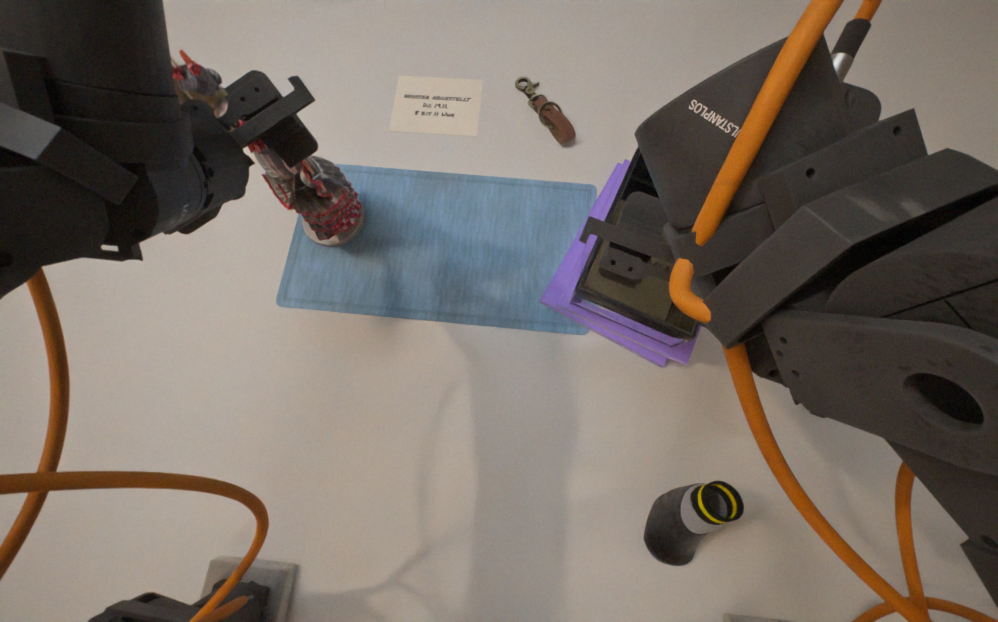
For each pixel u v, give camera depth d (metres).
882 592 0.168
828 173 0.107
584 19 0.617
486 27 0.615
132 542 0.433
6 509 0.443
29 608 0.418
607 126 0.566
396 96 0.582
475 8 0.625
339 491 0.445
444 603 0.416
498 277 0.506
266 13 0.627
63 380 0.211
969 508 0.090
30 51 0.143
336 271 0.510
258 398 0.472
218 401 0.471
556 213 0.529
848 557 0.170
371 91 0.586
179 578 0.424
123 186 0.163
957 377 0.074
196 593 0.420
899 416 0.089
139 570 0.426
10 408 0.472
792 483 0.164
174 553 0.430
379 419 0.464
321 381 0.476
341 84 0.590
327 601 0.417
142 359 0.485
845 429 0.457
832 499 0.438
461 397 0.470
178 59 0.604
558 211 0.530
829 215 0.099
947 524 0.430
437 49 0.605
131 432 0.463
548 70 0.593
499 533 0.432
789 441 0.454
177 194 0.197
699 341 0.485
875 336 0.085
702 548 0.427
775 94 0.104
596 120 0.569
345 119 0.573
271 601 0.403
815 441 0.454
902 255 0.079
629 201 0.258
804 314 0.105
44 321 0.203
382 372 0.479
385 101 0.581
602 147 0.557
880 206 0.099
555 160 0.553
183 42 0.613
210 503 0.443
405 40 0.610
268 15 0.625
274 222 0.532
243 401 0.471
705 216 0.124
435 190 0.539
